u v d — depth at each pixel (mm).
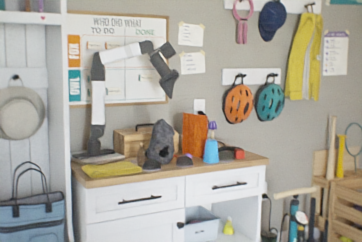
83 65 2055
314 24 2562
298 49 2576
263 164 2051
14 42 1898
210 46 2384
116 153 2042
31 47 1934
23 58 1925
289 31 2629
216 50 2406
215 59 2412
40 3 1705
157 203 1837
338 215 2818
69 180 1769
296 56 2586
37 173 2026
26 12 1602
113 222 1754
